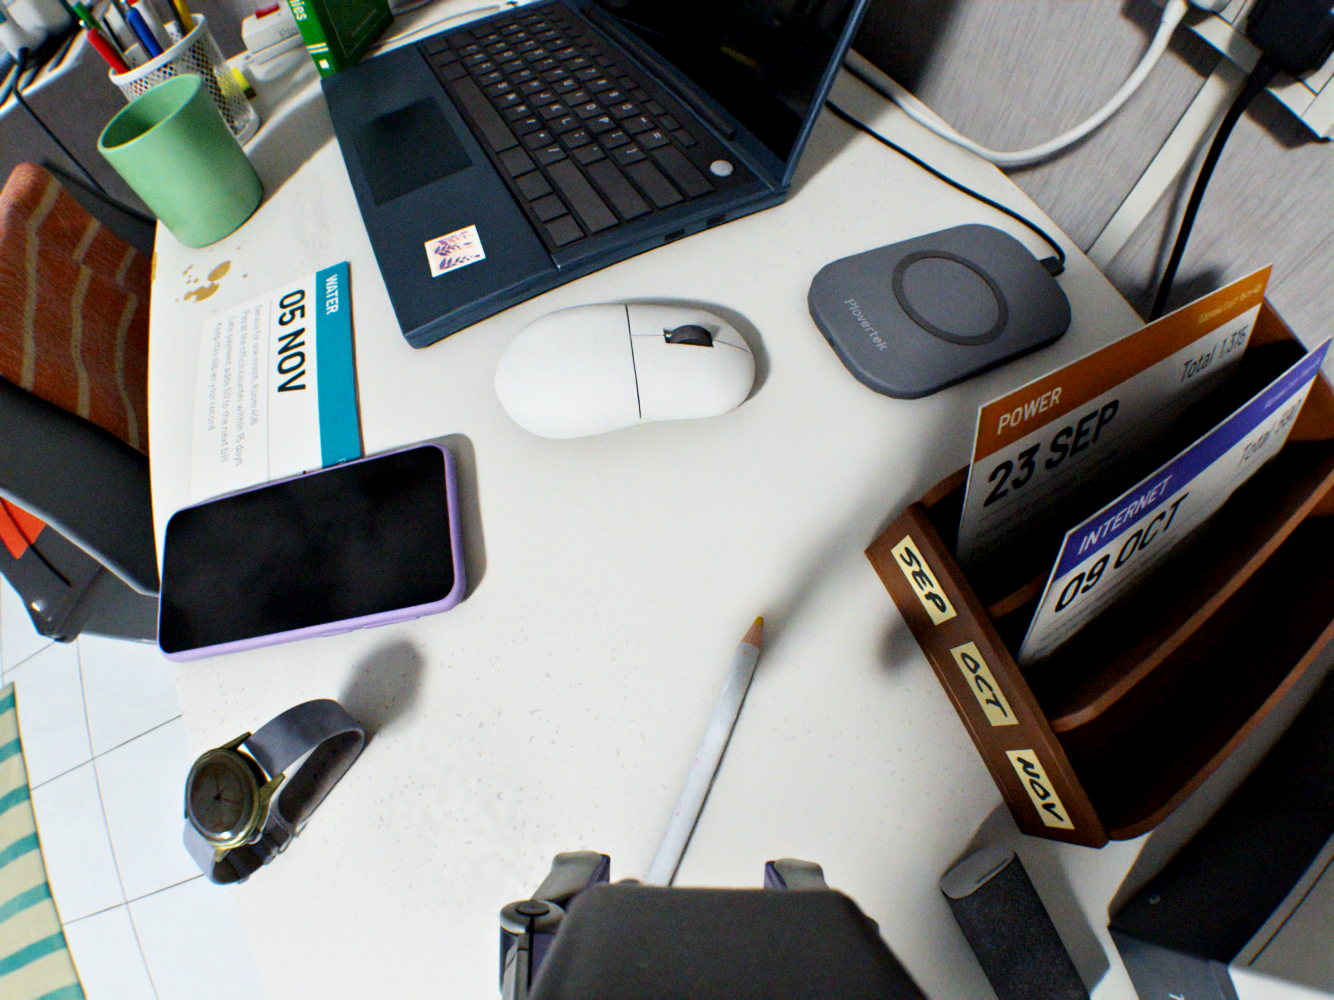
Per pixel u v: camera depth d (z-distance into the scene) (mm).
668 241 293
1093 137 280
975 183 321
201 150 267
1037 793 174
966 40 321
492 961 183
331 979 178
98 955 740
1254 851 147
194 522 233
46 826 825
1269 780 175
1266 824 154
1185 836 187
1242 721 145
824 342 274
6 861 783
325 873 193
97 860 810
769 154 290
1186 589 188
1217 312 180
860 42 408
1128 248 298
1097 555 157
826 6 218
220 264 311
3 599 1003
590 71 342
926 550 189
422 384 270
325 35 346
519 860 197
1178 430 224
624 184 295
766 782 206
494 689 220
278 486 239
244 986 749
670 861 188
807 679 219
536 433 240
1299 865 124
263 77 405
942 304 270
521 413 233
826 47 229
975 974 176
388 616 219
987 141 357
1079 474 201
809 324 278
